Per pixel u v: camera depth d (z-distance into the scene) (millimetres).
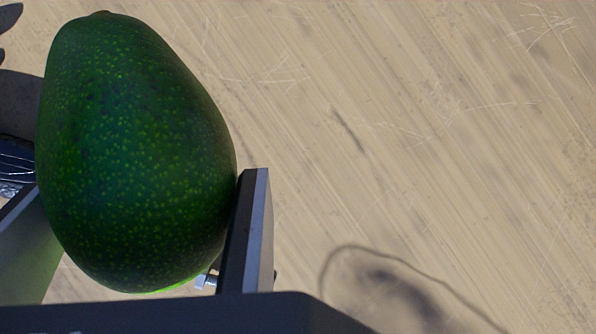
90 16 128
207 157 114
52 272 128
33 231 120
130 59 115
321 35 269
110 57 115
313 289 272
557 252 272
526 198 271
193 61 269
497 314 272
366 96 270
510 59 270
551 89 270
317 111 270
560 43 270
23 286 114
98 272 111
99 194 102
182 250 112
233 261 92
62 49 120
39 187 113
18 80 269
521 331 272
